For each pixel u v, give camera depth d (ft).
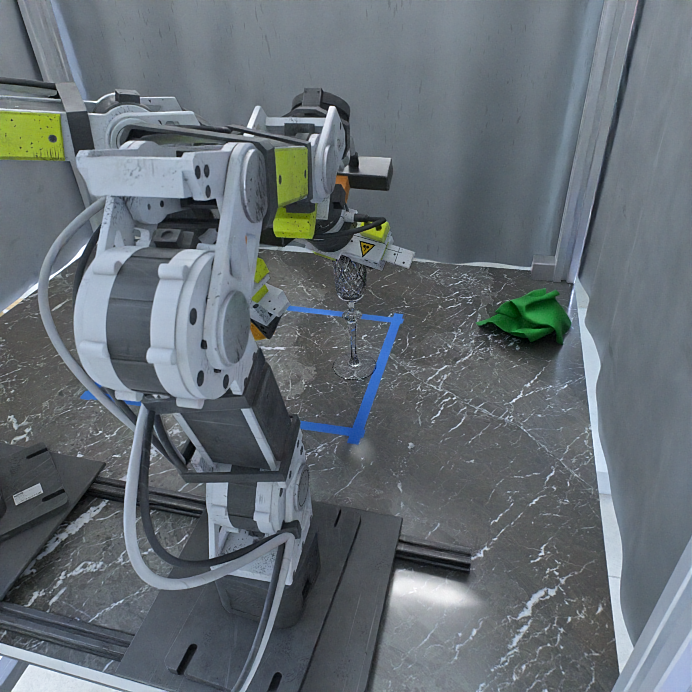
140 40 3.569
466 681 1.736
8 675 3.778
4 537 2.122
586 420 2.602
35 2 3.408
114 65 3.665
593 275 3.351
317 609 1.818
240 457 1.484
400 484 2.358
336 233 1.989
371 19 3.145
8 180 3.563
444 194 3.595
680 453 1.538
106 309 0.951
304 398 2.819
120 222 1.078
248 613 1.788
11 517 2.170
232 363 1.043
